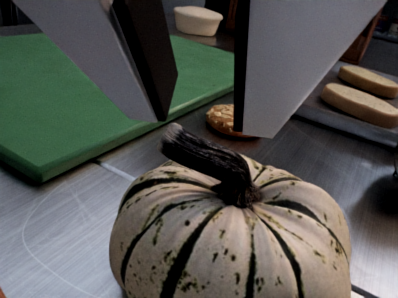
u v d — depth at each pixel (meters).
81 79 0.385
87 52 0.054
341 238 0.147
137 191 0.156
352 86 0.583
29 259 0.185
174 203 0.138
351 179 0.314
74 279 0.178
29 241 0.195
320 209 0.147
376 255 0.231
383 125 0.426
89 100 0.340
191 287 0.124
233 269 0.122
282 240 0.132
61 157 0.247
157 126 0.337
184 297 0.125
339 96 0.456
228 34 0.829
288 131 0.386
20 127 0.274
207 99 0.410
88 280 0.179
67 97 0.338
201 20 0.733
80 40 0.051
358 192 0.296
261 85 0.053
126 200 0.159
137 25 0.051
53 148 0.256
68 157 0.251
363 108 0.432
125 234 0.141
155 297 0.132
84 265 0.187
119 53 0.053
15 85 0.343
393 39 3.747
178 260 0.127
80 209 0.224
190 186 0.145
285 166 0.316
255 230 0.129
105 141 0.280
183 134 0.124
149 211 0.138
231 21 0.841
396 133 0.370
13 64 0.392
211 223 0.130
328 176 0.312
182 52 0.557
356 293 0.200
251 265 0.124
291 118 0.421
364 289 0.203
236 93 0.059
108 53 0.053
